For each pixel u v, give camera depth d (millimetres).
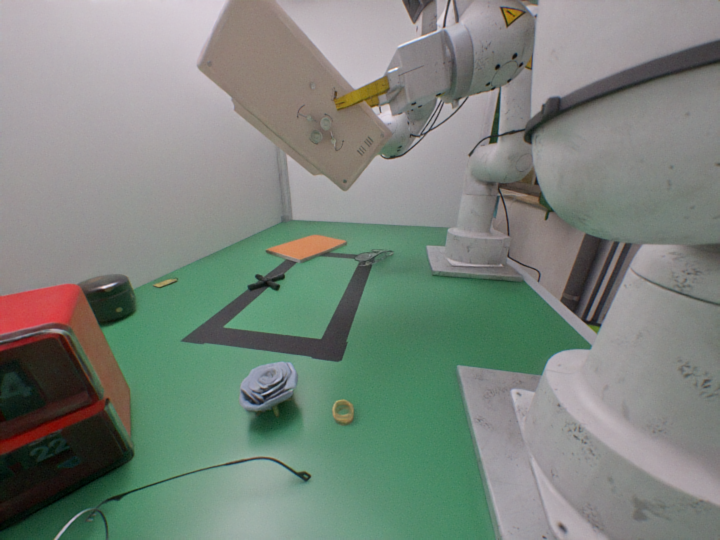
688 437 142
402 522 188
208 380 307
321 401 282
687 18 65
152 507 194
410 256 738
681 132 71
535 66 111
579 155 92
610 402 169
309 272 618
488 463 213
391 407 277
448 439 245
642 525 151
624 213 89
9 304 195
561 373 209
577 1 86
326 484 209
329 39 908
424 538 180
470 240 608
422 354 355
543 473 200
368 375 318
